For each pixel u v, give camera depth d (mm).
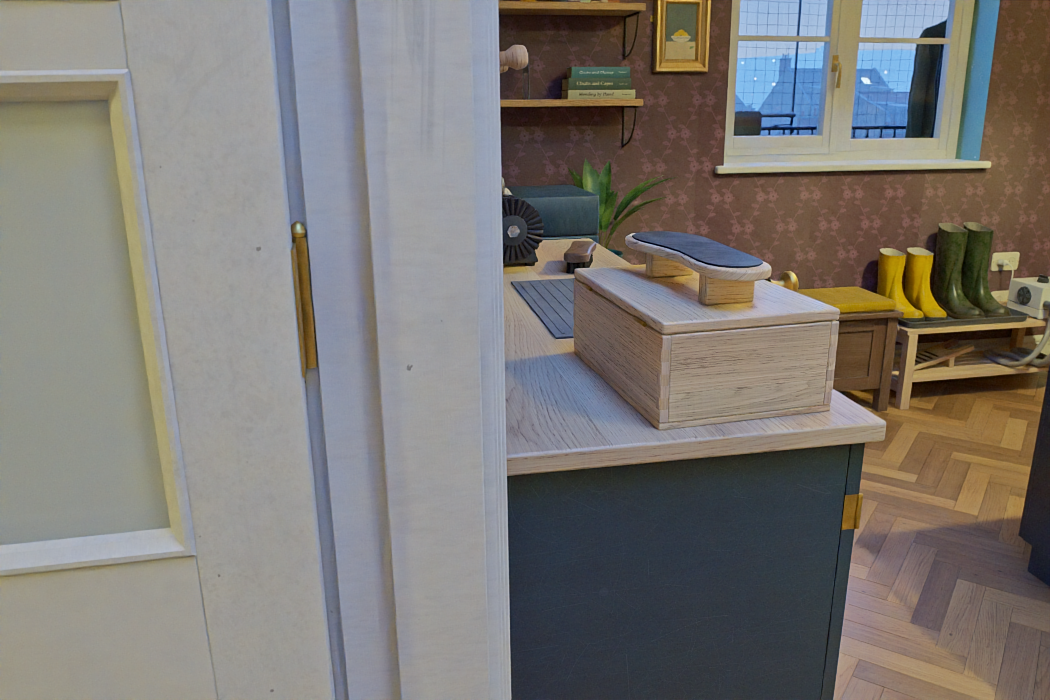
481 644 693
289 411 574
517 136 3188
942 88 3660
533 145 3209
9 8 470
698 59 3214
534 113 3175
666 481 884
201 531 584
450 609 678
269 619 615
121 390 558
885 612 2064
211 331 547
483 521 661
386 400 617
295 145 570
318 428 630
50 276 528
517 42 3089
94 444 564
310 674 636
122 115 499
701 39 3193
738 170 3360
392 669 697
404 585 664
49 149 508
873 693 1781
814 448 908
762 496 913
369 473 643
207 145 515
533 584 889
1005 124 3567
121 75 492
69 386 550
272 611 614
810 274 3591
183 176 517
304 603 618
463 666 696
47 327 536
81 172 516
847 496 937
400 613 671
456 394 626
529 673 921
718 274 877
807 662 993
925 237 3648
